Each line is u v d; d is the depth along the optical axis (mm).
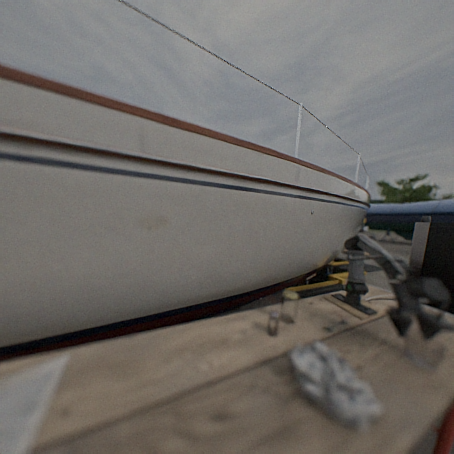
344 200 1618
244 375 399
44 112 498
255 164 900
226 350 473
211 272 927
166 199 699
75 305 665
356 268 752
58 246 568
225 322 604
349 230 2017
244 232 945
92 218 592
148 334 523
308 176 1173
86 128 547
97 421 296
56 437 273
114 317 787
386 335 574
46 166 514
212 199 802
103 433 280
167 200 701
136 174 631
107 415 306
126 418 303
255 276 1162
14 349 672
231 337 527
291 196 1096
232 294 1157
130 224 653
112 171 595
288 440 283
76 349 451
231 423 303
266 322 616
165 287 826
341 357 468
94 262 632
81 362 413
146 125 627
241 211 900
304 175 1145
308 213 1248
